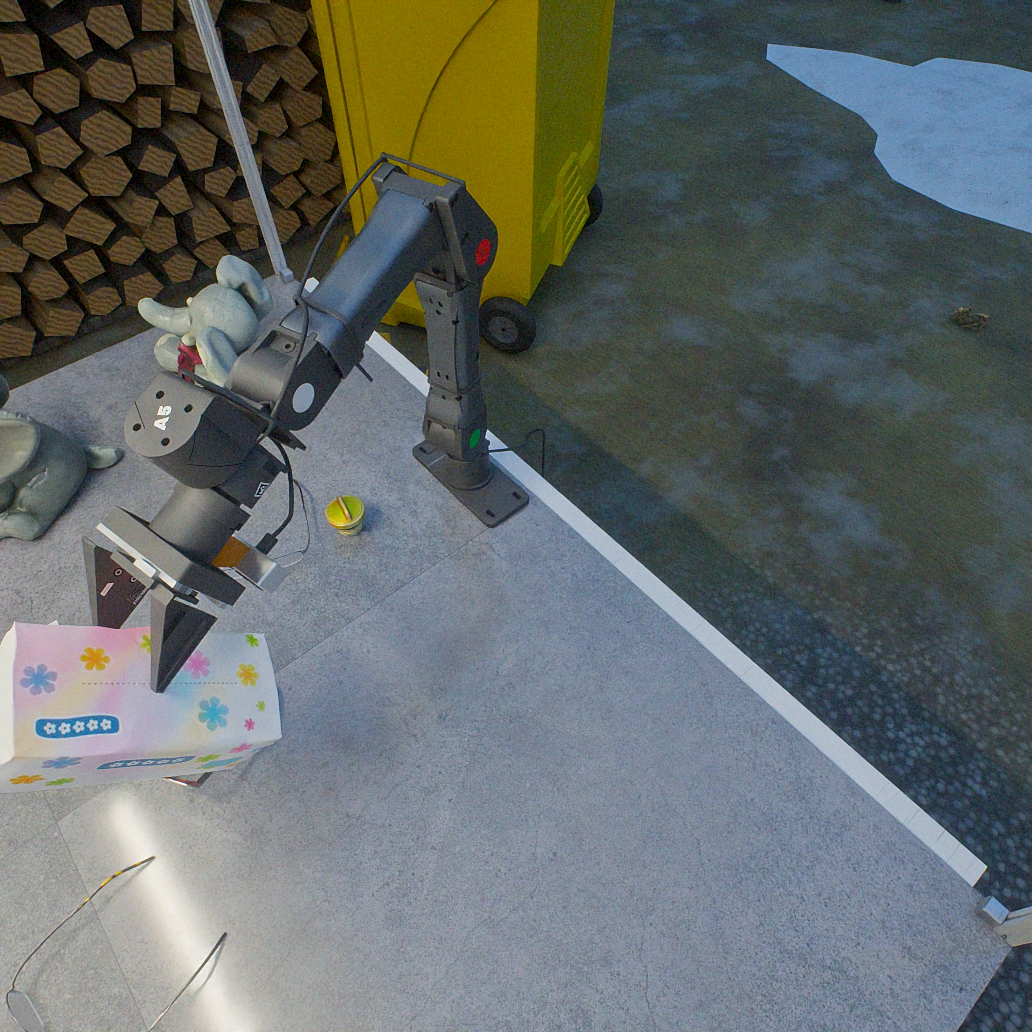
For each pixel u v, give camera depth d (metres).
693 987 0.666
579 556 0.955
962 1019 0.650
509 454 1.069
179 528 0.559
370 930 0.696
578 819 0.756
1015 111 3.106
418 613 0.905
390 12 1.677
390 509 1.005
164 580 0.535
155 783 0.781
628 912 0.704
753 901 0.709
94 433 1.097
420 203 0.641
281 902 0.711
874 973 0.672
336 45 1.778
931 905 0.705
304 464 1.056
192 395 0.511
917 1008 0.655
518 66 1.690
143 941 0.692
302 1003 0.661
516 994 0.664
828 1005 0.657
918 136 3.085
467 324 0.793
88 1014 0.657
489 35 1.659
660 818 0.756
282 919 0.702
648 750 0.799
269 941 0.691
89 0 1.945
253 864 0.732
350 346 0.619
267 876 0.725
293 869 0.729
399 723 0.820
